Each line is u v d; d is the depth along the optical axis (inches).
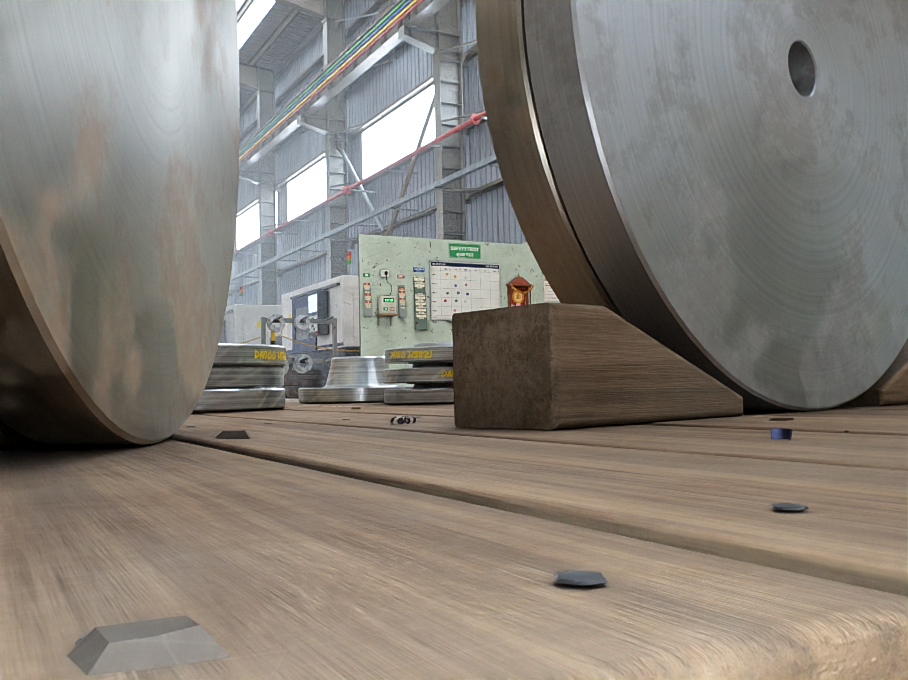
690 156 19.73
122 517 6.30
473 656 2.88
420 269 470.10
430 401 42.17
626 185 18.23
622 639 3.03
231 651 3.00
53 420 12.10
